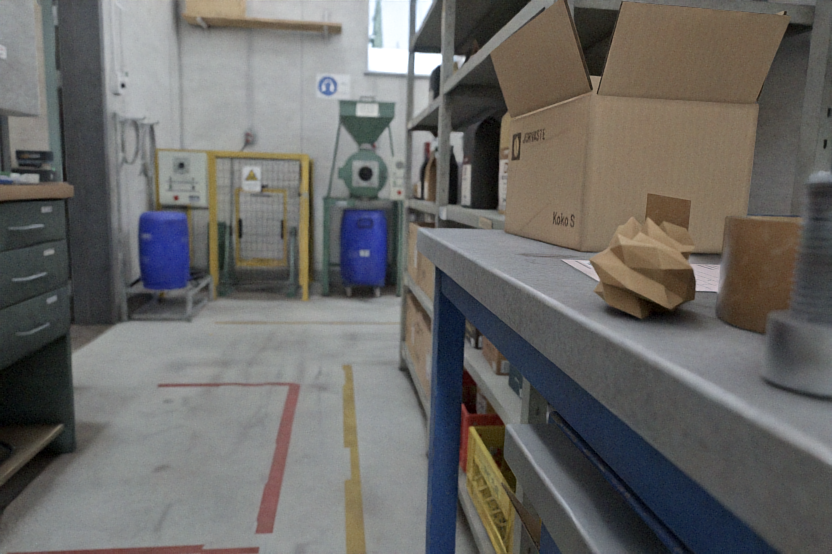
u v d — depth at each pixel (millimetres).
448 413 872
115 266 3829
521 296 382
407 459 2050
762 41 568
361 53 5460
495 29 2462
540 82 680
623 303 288
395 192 4906
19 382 1963
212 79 5337
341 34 5414
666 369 214
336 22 5393
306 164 4610
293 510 1708
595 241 600
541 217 701
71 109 3548
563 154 640
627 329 266
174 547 1518
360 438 2208
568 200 626
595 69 1574
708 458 189
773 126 1156
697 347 238
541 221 701
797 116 1096
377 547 1546
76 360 3034
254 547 1529
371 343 3542
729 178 613
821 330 178
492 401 1240
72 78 3511
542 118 700
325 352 3322
